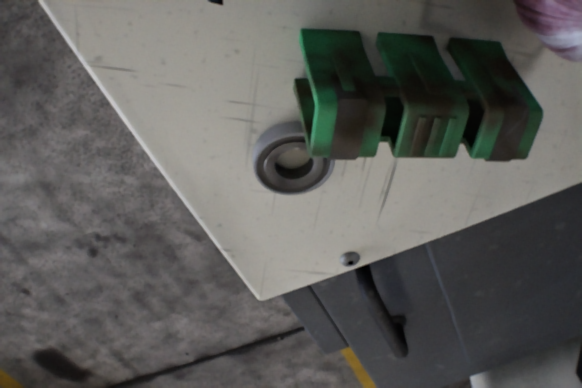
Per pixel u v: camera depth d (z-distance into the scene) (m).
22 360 1.857
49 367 1.894
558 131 0.254
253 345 1.906
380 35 0.213
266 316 1.811
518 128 0.194
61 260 1.565
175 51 0.211
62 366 1.895
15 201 1.413
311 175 0.246
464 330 0.745
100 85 0.216
